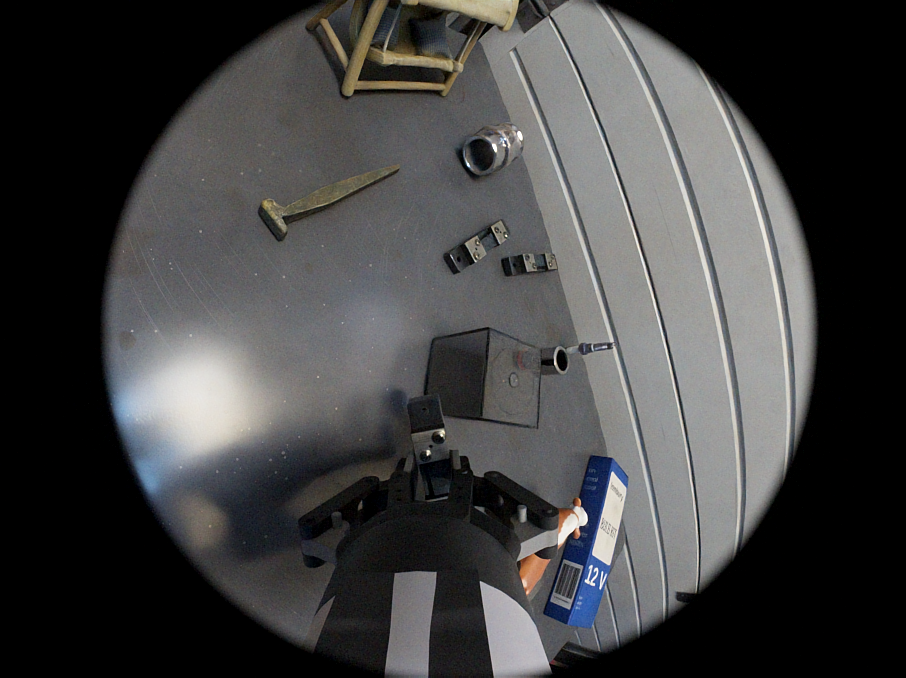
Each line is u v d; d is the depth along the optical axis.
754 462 0.510
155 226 0.175
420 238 0.324
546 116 0.580
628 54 0.445
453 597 0.072
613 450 0.728
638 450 0.682
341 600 0.069
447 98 0.390
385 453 0.263
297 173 0.247
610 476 0.447
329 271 0.255
